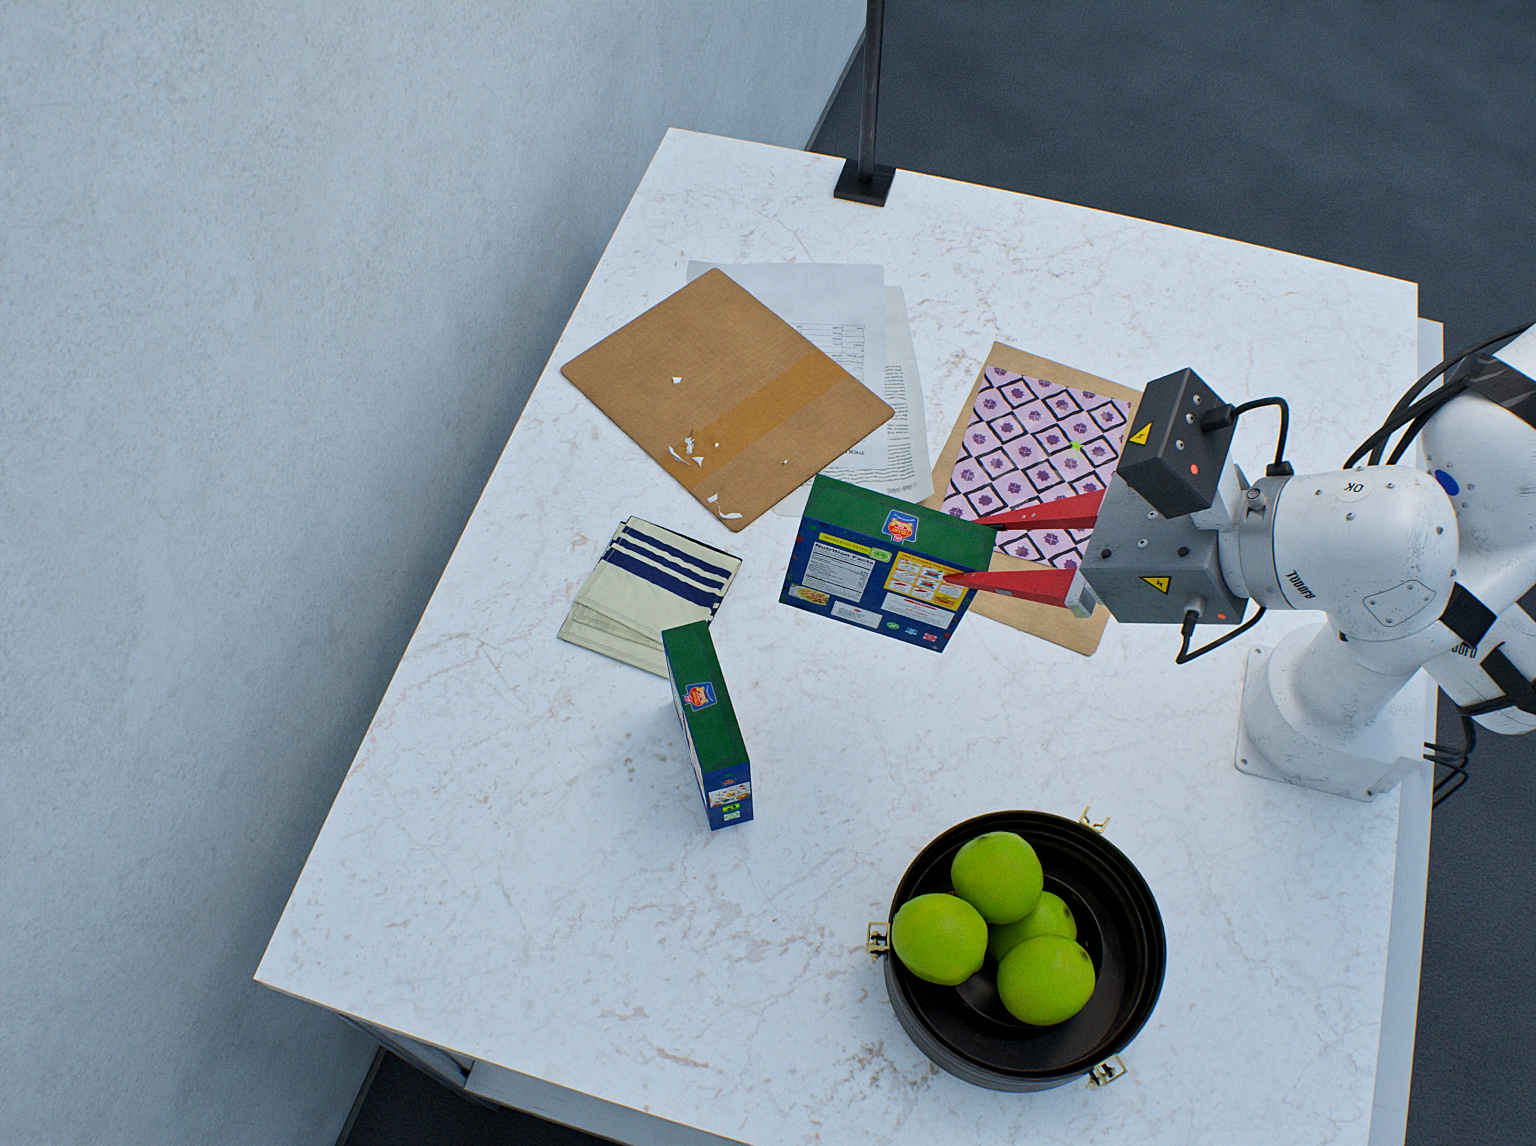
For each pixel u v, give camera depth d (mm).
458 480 1504
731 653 1160
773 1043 986
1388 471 657
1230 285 1377
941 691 1136
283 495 1148
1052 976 895
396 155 1160
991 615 1171
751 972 1015
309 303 1098
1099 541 763
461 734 1124
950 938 904
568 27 1421
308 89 1000
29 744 898
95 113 786
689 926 1035
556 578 1203
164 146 860
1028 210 1438
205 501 1034
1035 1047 978
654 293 1382
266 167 980
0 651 844
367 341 1213
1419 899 1030
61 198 781
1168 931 1022
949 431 1280
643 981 1012
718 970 1016
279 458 1124
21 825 910
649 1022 996
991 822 1012
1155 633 1161
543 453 1276
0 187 730
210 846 1184
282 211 1019
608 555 1204
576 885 1054
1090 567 755
